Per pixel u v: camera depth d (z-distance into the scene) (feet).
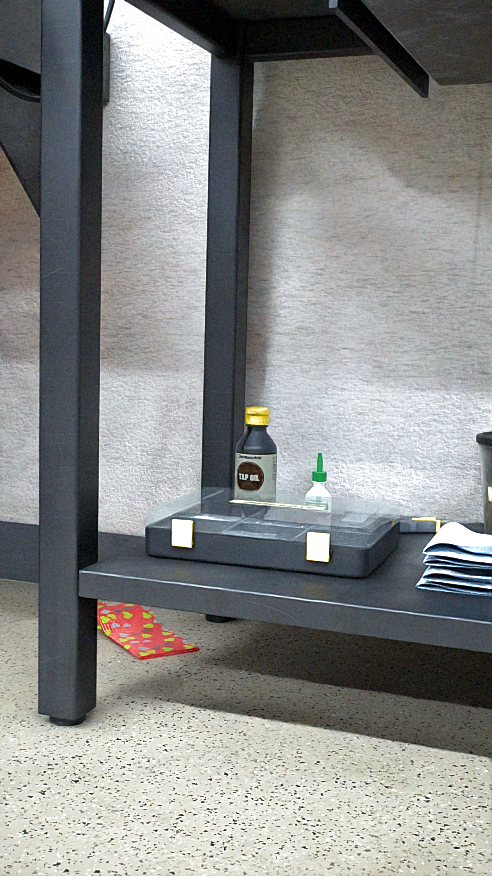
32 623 5.070
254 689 4.258
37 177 5.068
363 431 5.067
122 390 5.512
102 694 4.156
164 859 2.914
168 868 2.868
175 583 3.582
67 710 3.789
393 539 4.091
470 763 3.602
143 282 5.406
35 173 5.050
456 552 3.560
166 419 5.437
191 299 5.320
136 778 3.416
